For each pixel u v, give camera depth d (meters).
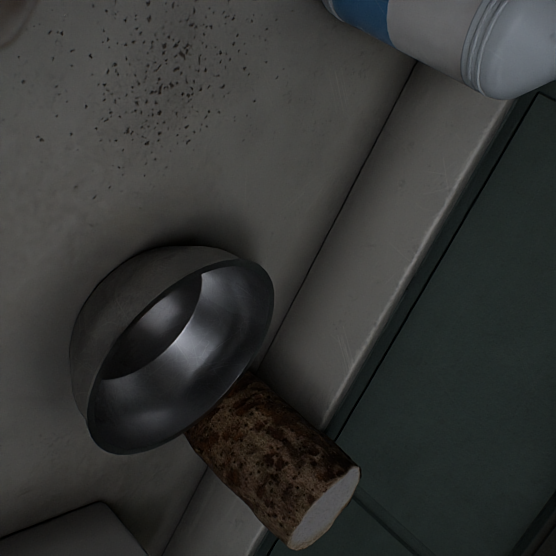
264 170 0.585
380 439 0.712
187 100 0.483
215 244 0.594
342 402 0.737
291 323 0.741
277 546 0.787
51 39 0.389
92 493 0.673
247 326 0.609
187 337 0.623
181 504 0.820
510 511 0.642
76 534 0.639
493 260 0.642
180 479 0.784
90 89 0.424
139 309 0.472
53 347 0.525
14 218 0.437
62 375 0.549
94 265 0.508
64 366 0.545
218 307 0.613
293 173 0.616
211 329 0.621
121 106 0.447
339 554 0.743
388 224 0.675
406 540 0.704
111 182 0.476
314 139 0.610
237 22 0.476
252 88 0.522
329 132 0.620
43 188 0.440
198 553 0.824
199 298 0.612
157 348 0.610
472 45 0.438
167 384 0.615
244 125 0.538
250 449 0.615
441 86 0.641
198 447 0.650
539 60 0.433
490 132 0.623
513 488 0.640
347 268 0.702
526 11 0.420
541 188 0.617
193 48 0.462
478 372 0.654
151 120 0.471
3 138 0.402
